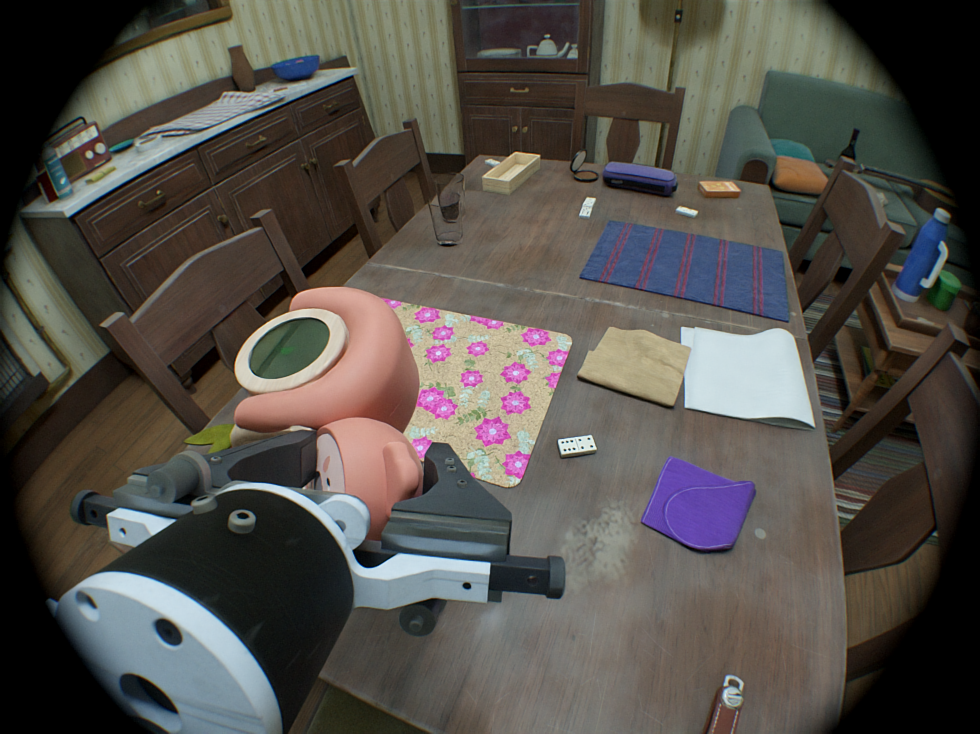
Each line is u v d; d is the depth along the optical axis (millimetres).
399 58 2806
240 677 69
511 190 1176
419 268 938
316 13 2407
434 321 800
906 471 495
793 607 422
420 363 722
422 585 126
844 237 806
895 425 568
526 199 1148
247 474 182
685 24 2128
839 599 419
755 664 389
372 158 1050
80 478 1500
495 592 136
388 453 206
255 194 1813
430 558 132
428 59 2750
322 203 2230
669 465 552
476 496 161
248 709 69
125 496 139
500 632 435
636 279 851
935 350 487
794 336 716
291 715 81
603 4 2143
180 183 1478
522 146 2556
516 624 439
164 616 68
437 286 885
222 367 1900
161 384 666
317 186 2166
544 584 132
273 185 1894
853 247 763
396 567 126
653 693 383
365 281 916
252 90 1996
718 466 552
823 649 387
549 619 440
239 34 1987
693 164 2628
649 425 607
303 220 2122
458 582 127
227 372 1874
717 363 675
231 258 756
